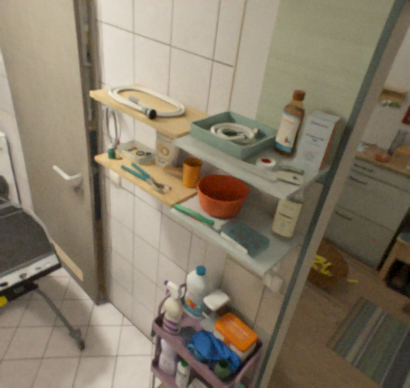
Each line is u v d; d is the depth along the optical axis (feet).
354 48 2.997
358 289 9.456
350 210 9.935
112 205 6.560
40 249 6.002
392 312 8.961
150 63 4.602
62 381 6.646
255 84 3.704
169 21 4.159
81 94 5.378
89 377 6.746
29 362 6.875
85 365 6.919
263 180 3.071
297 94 3.215
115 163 4.774
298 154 3.359
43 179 7.747
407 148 9.021
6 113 8.083
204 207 3.993
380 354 7.911
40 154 7.377
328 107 3.299
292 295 4.499
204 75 4.100
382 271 9.755
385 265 9.638
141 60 4.690
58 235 8.277
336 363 7.595
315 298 8.996
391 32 2.795
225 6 3.627
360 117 3.232
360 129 3.421
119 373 6.860
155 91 4.578
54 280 8.504
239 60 3.730
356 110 3.141
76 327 7.551
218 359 4.675
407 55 8.758
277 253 3.639
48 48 5.611
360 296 9.258
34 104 6.726
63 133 6.278
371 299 9.224
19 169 8.815
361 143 9.918
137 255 6.616
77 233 7.406
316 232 3.981
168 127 3.782
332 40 3.084
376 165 9.058
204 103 4.246
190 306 5.265
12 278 5.443
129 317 7.774
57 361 6.932
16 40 6.307
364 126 3.483
